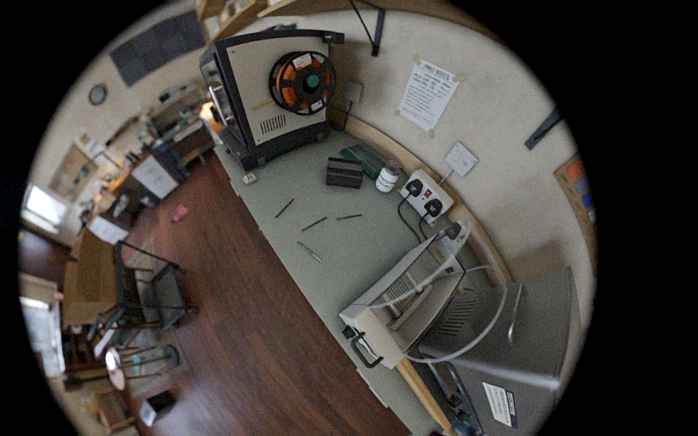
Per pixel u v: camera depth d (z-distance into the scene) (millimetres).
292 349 1095
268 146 458
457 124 218
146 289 1264
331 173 427
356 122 509
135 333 830
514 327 75
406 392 264
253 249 1380
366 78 323
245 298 1237
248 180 476
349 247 400
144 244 1478
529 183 115
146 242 1485
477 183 270
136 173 1106
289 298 1230
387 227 417
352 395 938
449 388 158
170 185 1639
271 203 455
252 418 868
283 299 1229
